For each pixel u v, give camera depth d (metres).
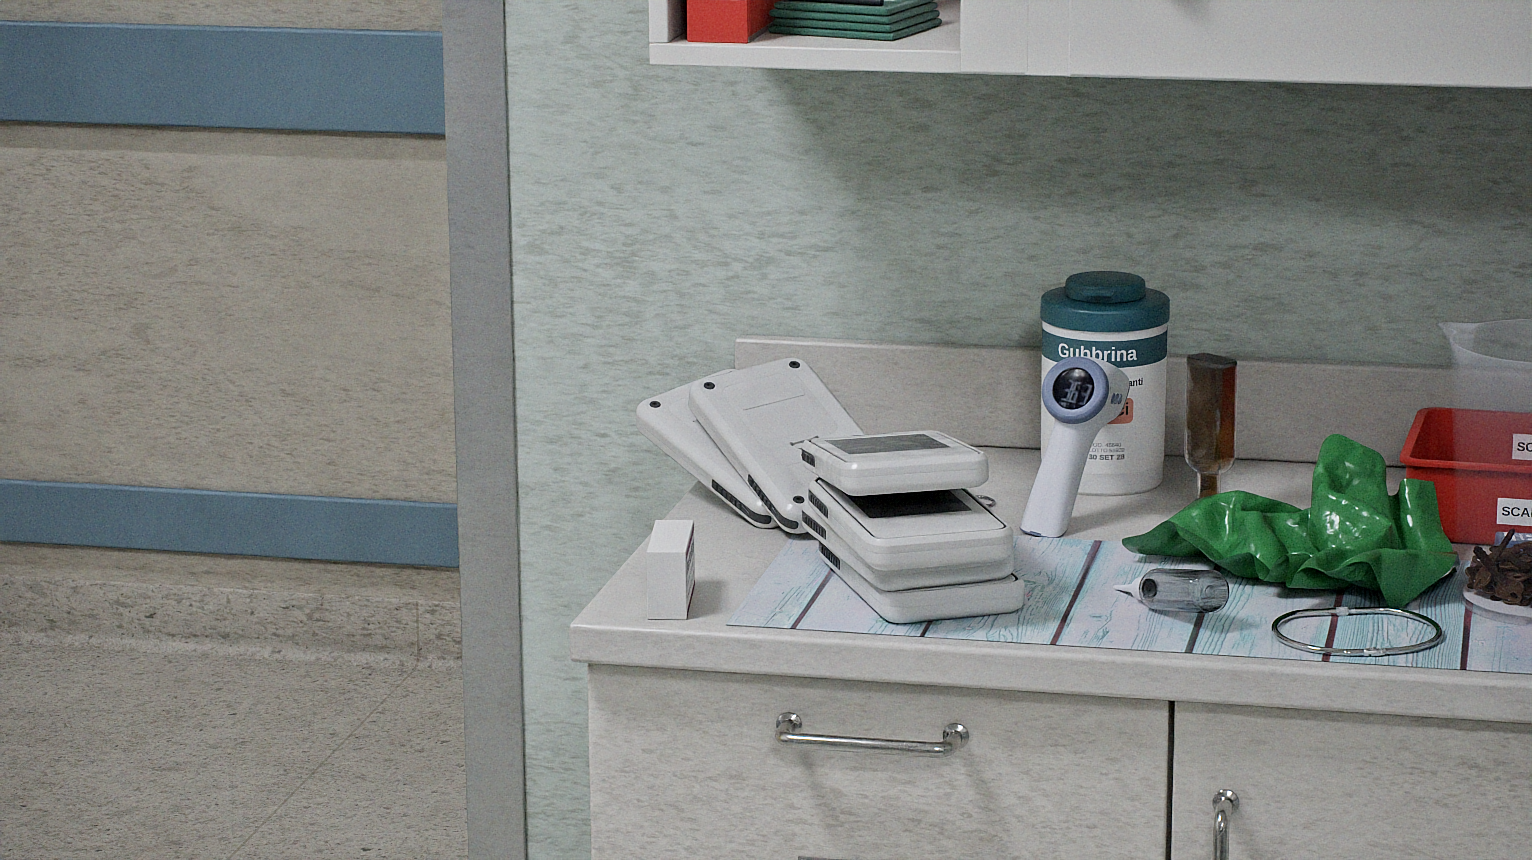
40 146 5.359
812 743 2.671
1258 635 2.660
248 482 5.426
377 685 5.346
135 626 5.526
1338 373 3.100
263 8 5.227
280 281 5.330
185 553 5.479
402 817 4.816
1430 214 3.070
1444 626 2.678
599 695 2.742
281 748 5.083
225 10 5.240
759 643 2.675
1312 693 2.591
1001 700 2.672
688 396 3.056
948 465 2.678
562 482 3.308
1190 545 2.831
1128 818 2.674
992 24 2.774
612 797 2.762
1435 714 2.576
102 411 5.449
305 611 5.457
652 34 2.859
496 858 3.413
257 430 5.400
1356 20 2.713
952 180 3.154
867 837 2.724
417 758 5.038
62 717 5.219
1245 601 2.741
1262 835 2.654
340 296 5.316
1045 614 2.714
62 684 5.362
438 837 4.743
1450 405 3.086
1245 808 2.651
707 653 2.687
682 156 3.203
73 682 5.371
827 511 2.742
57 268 5.404
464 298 3.275
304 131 5.261
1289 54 2.730
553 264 3.256
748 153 3.189
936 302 3.186
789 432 2.967
